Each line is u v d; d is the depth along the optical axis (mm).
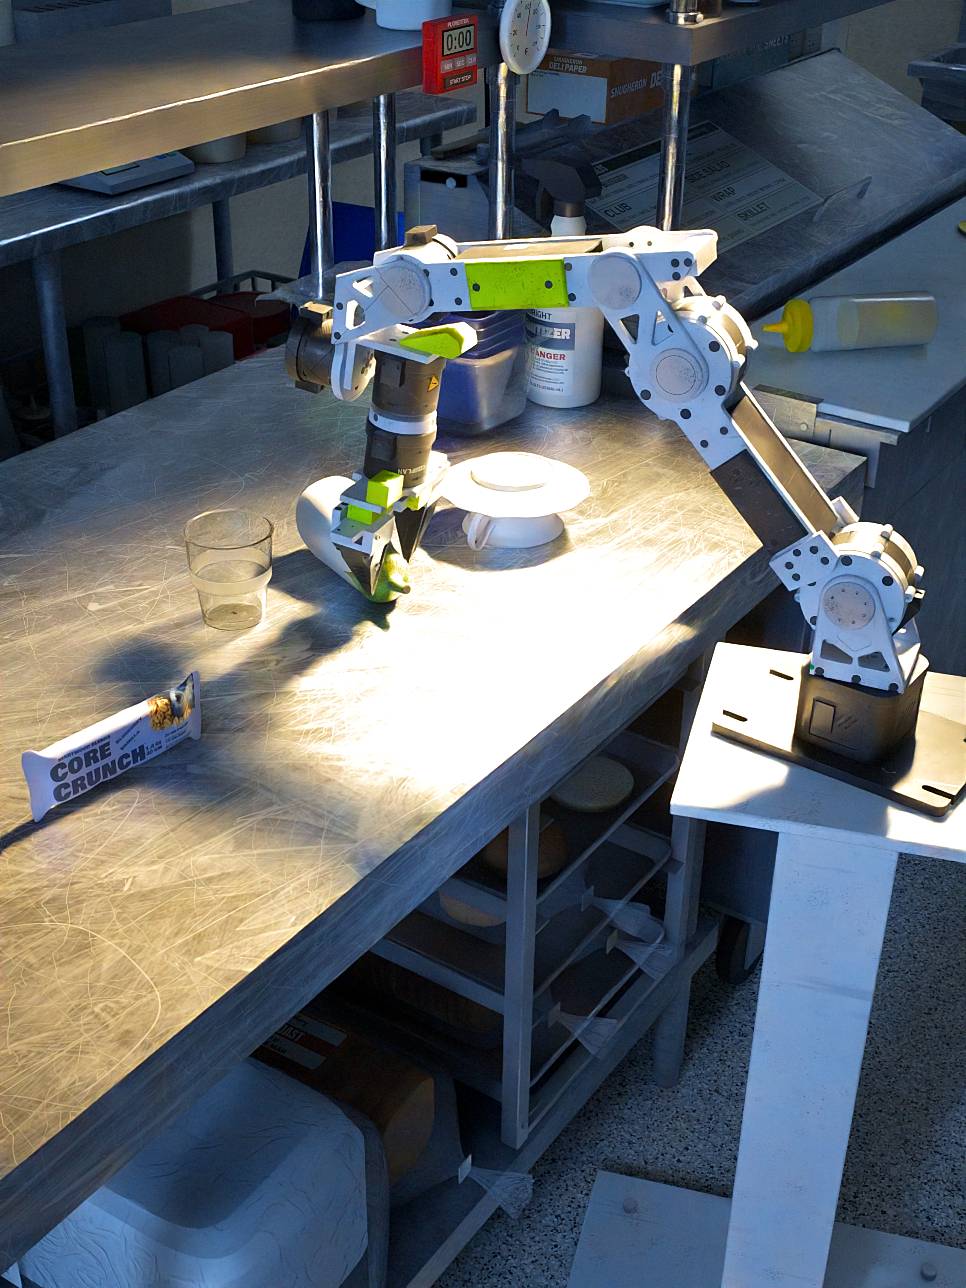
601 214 2049
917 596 1282
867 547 1268
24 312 3515
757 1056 1503
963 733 1363
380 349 1352
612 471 1735
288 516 1630
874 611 1264
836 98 2634
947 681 1456
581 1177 2028
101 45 1582
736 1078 2178
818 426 1810
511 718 1305
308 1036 1700
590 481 1712
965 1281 1884
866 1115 2123
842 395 1827
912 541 2031
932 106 4056
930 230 2424
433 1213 1654
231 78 1445
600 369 1897
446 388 1817
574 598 1484
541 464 1600
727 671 1467
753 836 2106
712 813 1283
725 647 1505
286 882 1119
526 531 1574
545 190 1830
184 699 1239
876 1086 2168
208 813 1188
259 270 3754
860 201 2377
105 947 1058
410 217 2074
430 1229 1637
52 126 1271
